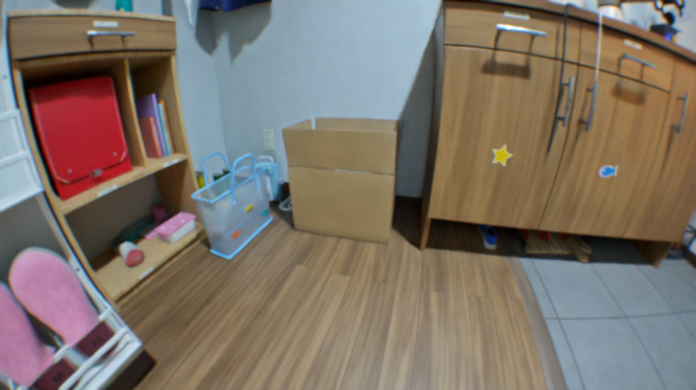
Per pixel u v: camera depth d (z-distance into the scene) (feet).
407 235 3.016
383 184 2.545
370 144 2.382
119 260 2.123
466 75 1.770
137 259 2.086
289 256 2.687
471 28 1.589
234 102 3.996
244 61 3.602
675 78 0.871
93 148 1.570
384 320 1.855
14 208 0.540
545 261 2.255
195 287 2.147
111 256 2.165
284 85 3.569
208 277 2.302
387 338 1.686
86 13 1.035
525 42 1.466
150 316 1.716
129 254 2.093
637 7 1.281
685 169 1.061
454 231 3.033
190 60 3.274
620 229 1.642
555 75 1.469
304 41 3.177
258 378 1.358
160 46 1.829
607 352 1.044
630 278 1.620
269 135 4.008
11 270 0.448
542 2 1.237
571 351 1.201
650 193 1.363
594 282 1.766
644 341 0.933
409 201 3.677
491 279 2.155
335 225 2.952
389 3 2.608
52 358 0.499
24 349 0.377
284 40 3.256
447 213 2.339
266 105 3.816
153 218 3.020
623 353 0.959
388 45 2.860
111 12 1.235
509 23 1.452
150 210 2.962
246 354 1.533
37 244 0.652
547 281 1.969
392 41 2.821
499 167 1.975
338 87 3.323
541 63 1.482
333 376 1.403
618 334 1.131
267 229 3.214
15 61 0.665
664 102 1.021
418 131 3.215
